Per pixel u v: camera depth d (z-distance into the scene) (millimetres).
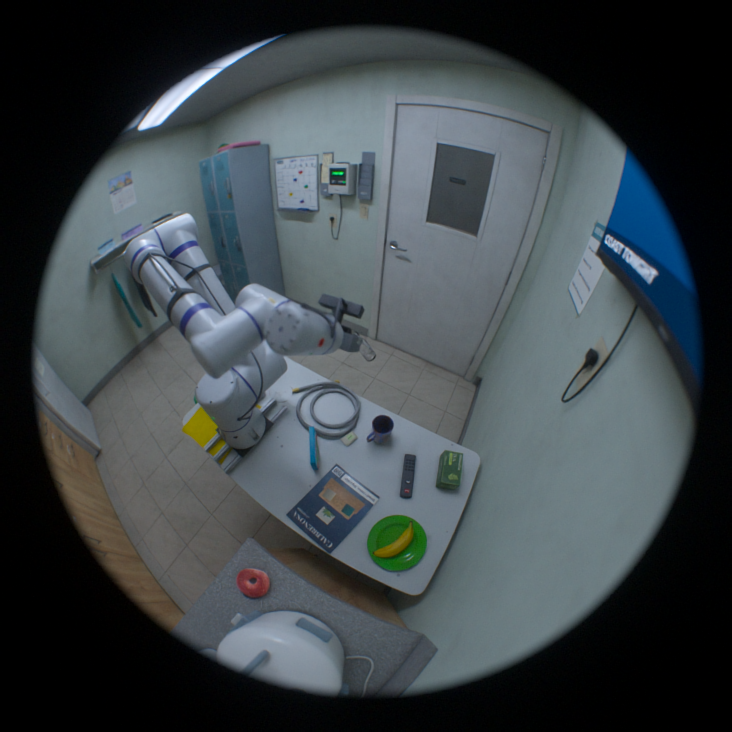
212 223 1847
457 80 645
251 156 1390
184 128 1241
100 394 1636
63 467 570
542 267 1103
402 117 974
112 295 1553
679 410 112
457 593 407
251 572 420
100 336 1546
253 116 1263
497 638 171
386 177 1314
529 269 1248
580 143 510
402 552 630
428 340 2078
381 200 1450
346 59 656
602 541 150
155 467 1314
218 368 421
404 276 1796
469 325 1766
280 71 719
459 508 738
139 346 2100
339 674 174
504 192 1035
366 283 2025
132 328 1939
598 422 300
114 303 1610
